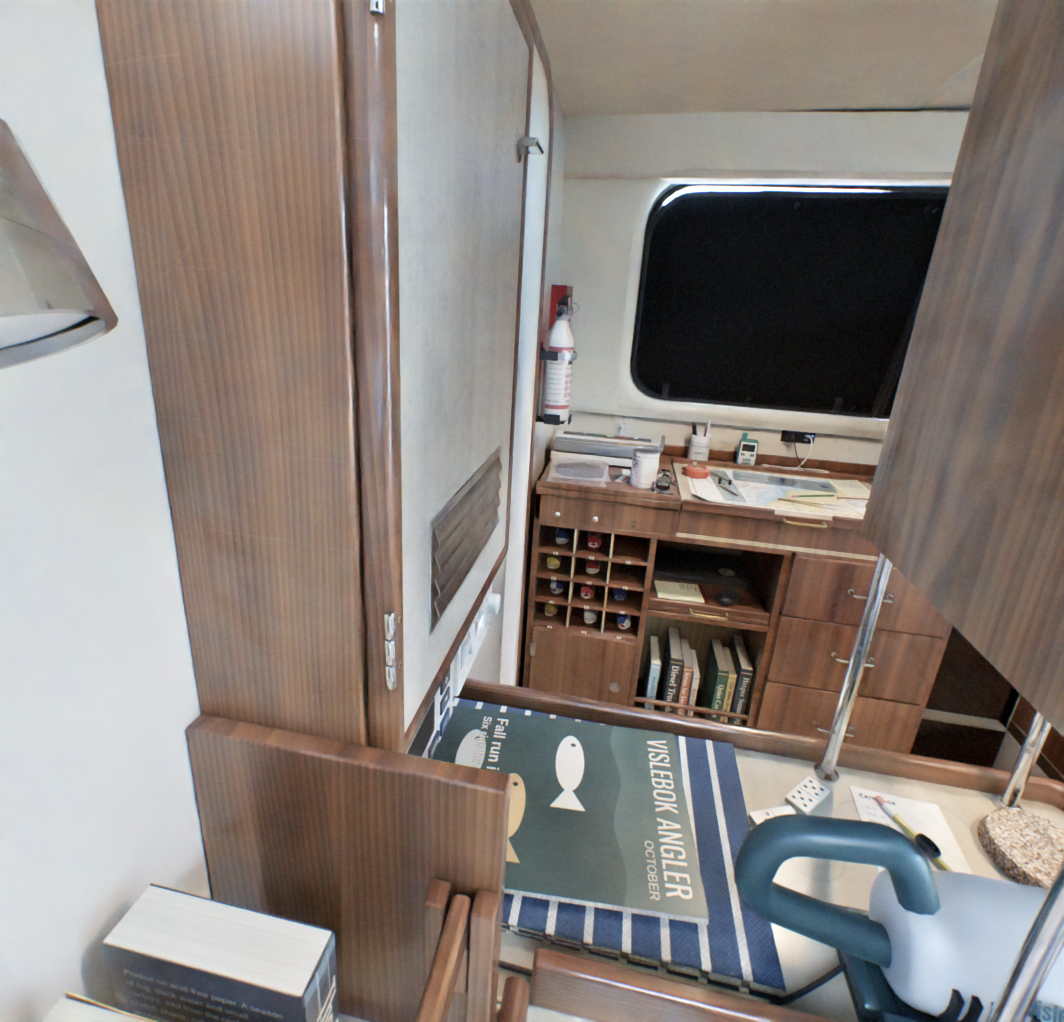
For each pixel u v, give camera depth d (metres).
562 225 1.697
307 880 0.359
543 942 0.446
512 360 0.555
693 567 1.852
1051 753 1.894
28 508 0.234
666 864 0.493
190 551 0.314
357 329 0.262
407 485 0.309
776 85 1.289
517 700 0.691
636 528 1.590
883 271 1.630
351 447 0.277
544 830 0.519
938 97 1.316
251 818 0.351
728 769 0.605
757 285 1.717
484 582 0.540
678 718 0.662
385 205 0.244
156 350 0.281
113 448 0.271
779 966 0.427
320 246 0.250
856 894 0.496
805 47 1.104
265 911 0.376
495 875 0.326
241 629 0.324
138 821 0.312
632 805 0.550
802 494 1.667
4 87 0.209
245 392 0.278
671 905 0.459
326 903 0.362
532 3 0.977
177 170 0.252
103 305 0.136
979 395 0.395
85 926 0.285
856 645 0.571
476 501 0.451
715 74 1.241
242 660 0.331
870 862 0.384
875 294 1.668
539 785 0.566
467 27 0.324
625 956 0.435
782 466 1.960
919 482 0.460
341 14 0.226
